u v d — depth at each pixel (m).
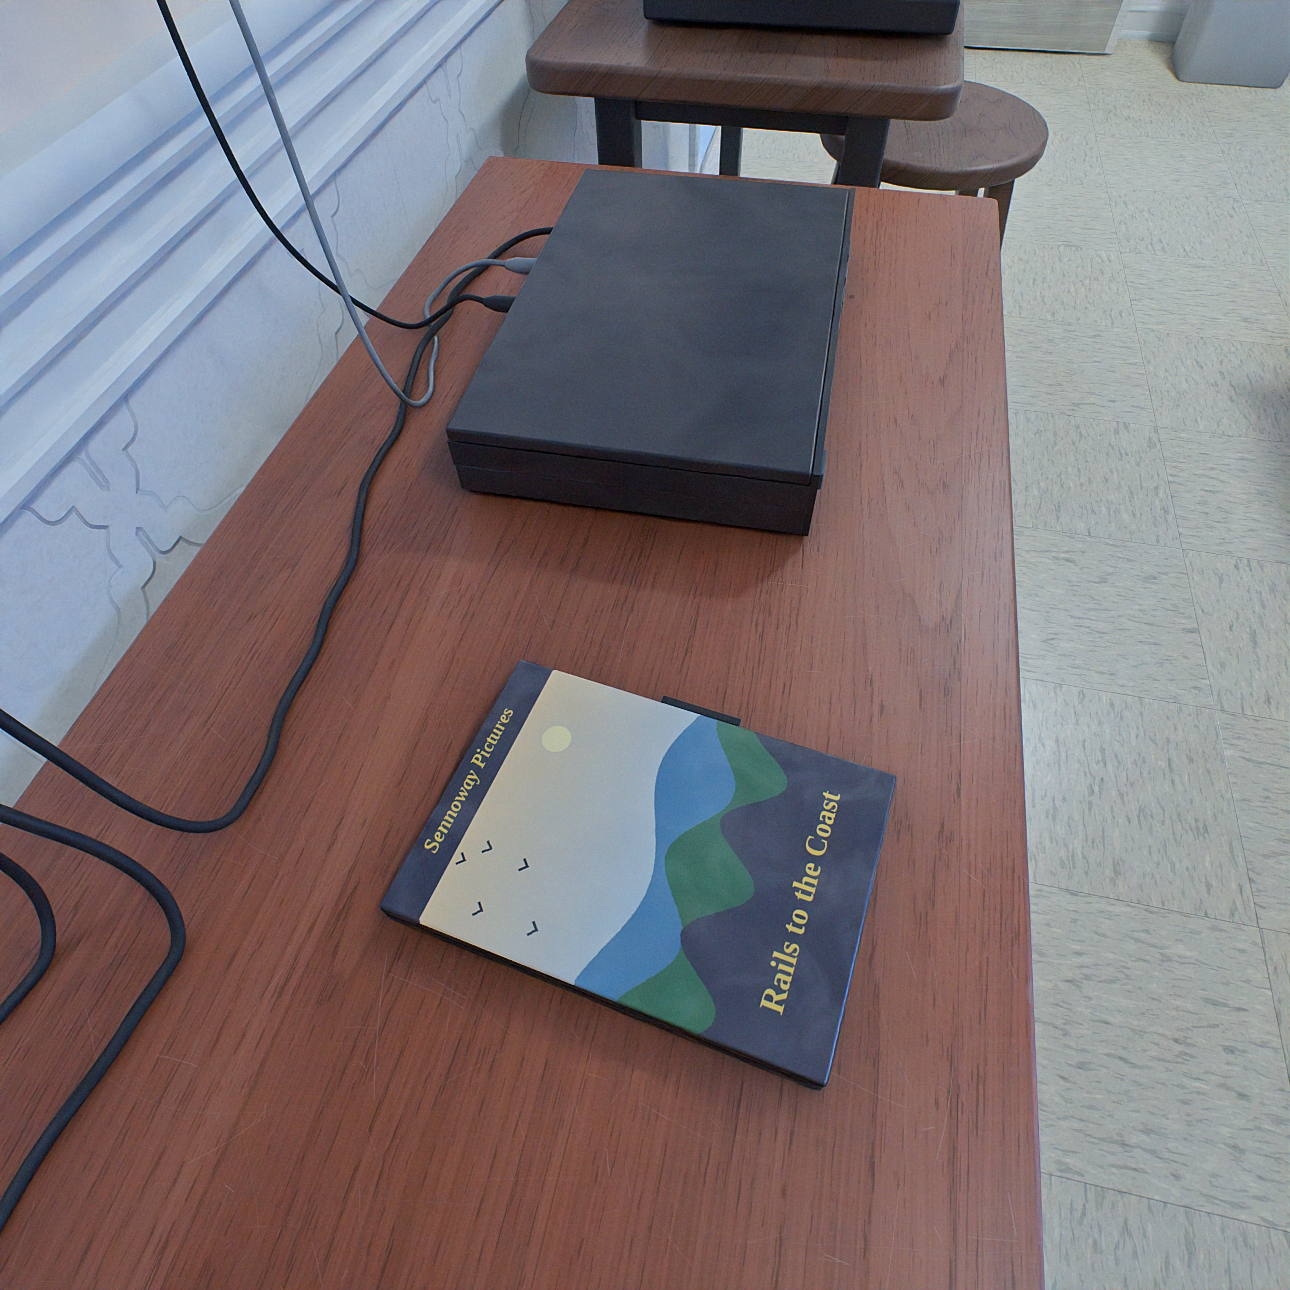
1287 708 1.113
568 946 0.325
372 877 0.358
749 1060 0.306
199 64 0.420
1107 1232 0.779
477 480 0.484
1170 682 1.141
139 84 0.391
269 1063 0.315
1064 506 1.345
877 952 0.335
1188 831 1.013
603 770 0.371
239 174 0.440
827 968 0.318
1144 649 1.175
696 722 0.384
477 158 0.806
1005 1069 0.309
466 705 0.409
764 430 0.450
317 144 0.556
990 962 0.332
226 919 0.348
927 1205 0.285
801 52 0.739
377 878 0.358
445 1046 0.318
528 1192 0.289
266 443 0.565
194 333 0.482
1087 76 2.355
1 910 0.352
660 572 0.457
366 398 0.554
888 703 0.405
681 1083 0.308
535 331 0.509
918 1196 0.286
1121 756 1.075
